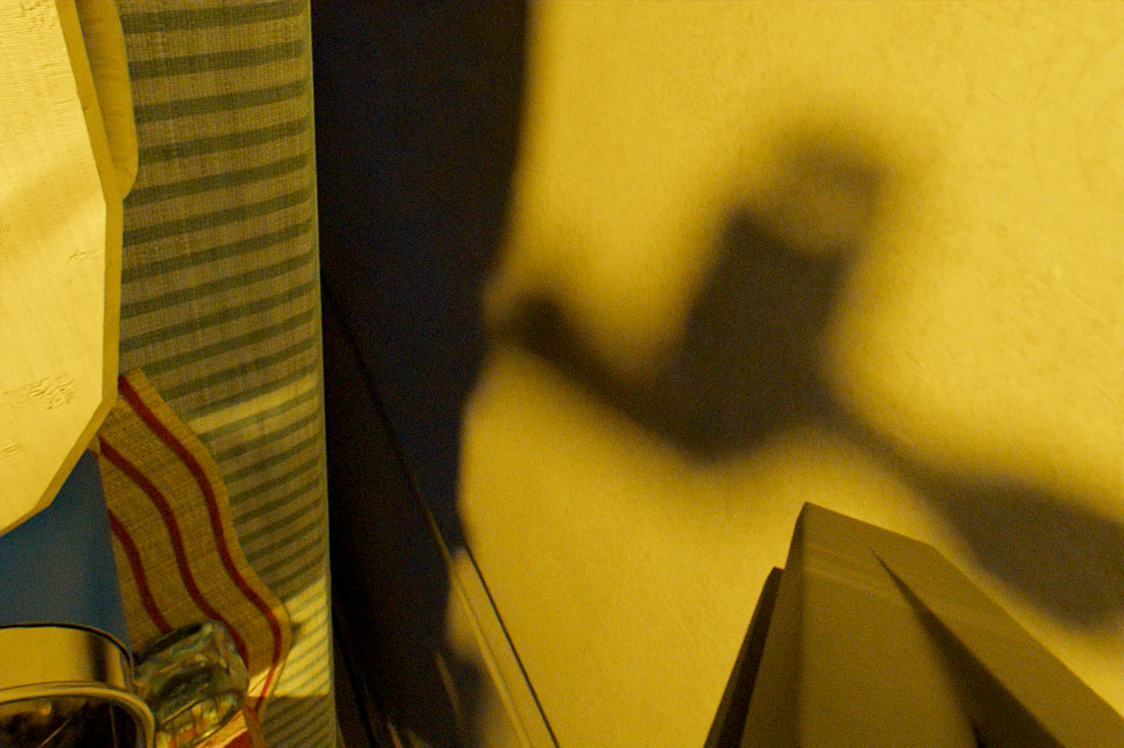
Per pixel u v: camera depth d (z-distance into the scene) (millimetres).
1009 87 241
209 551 306
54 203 119
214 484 292
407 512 899
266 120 238
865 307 301
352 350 821
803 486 346
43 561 194
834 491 331
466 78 570
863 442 313
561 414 532
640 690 503
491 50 529
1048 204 237
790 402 344
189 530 295
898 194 280
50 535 201
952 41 254
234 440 289
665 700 478
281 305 274
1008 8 237
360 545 1142
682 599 443
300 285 276
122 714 208
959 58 253
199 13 212
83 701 218
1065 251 235
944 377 277
